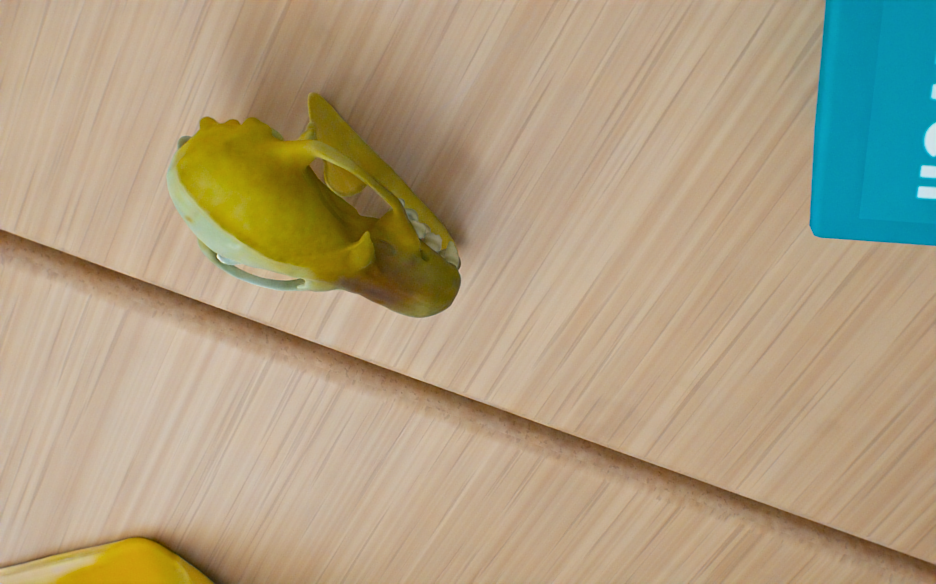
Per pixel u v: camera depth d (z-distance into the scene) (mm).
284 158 191
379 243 199
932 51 166
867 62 168
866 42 167
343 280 199
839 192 179
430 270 201
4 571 268
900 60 167
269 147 191
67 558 263
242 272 204
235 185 189
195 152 190
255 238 192
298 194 191
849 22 166
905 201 179
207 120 193
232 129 191
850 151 176
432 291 202
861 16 165
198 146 190
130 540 258
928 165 175
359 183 198
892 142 174
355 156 200
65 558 263
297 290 205
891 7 164
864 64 169
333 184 192
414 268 200
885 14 164
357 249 196
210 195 190
